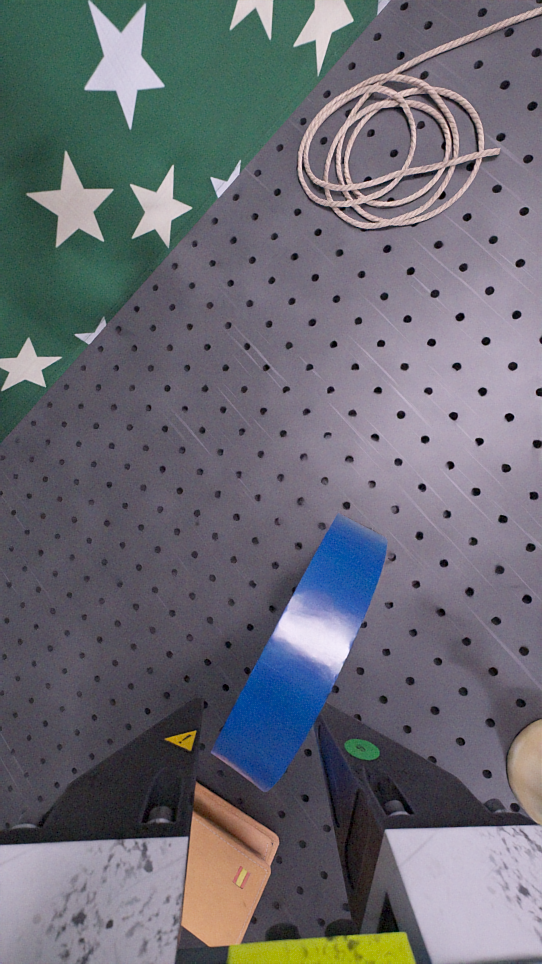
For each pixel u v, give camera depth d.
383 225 0.264
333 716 0.131
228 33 0.220
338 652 0.111
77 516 0.332
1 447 0.355
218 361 0.300
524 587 0.244
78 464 0.333
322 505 0.278
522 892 0.072
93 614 0.327
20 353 0.294
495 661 0.248
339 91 0.278
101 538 0.326
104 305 0.310
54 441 0.339
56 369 0.329
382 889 0.079
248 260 0.295
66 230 0.245
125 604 0.319
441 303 0.259
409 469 0.263
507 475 0.247
